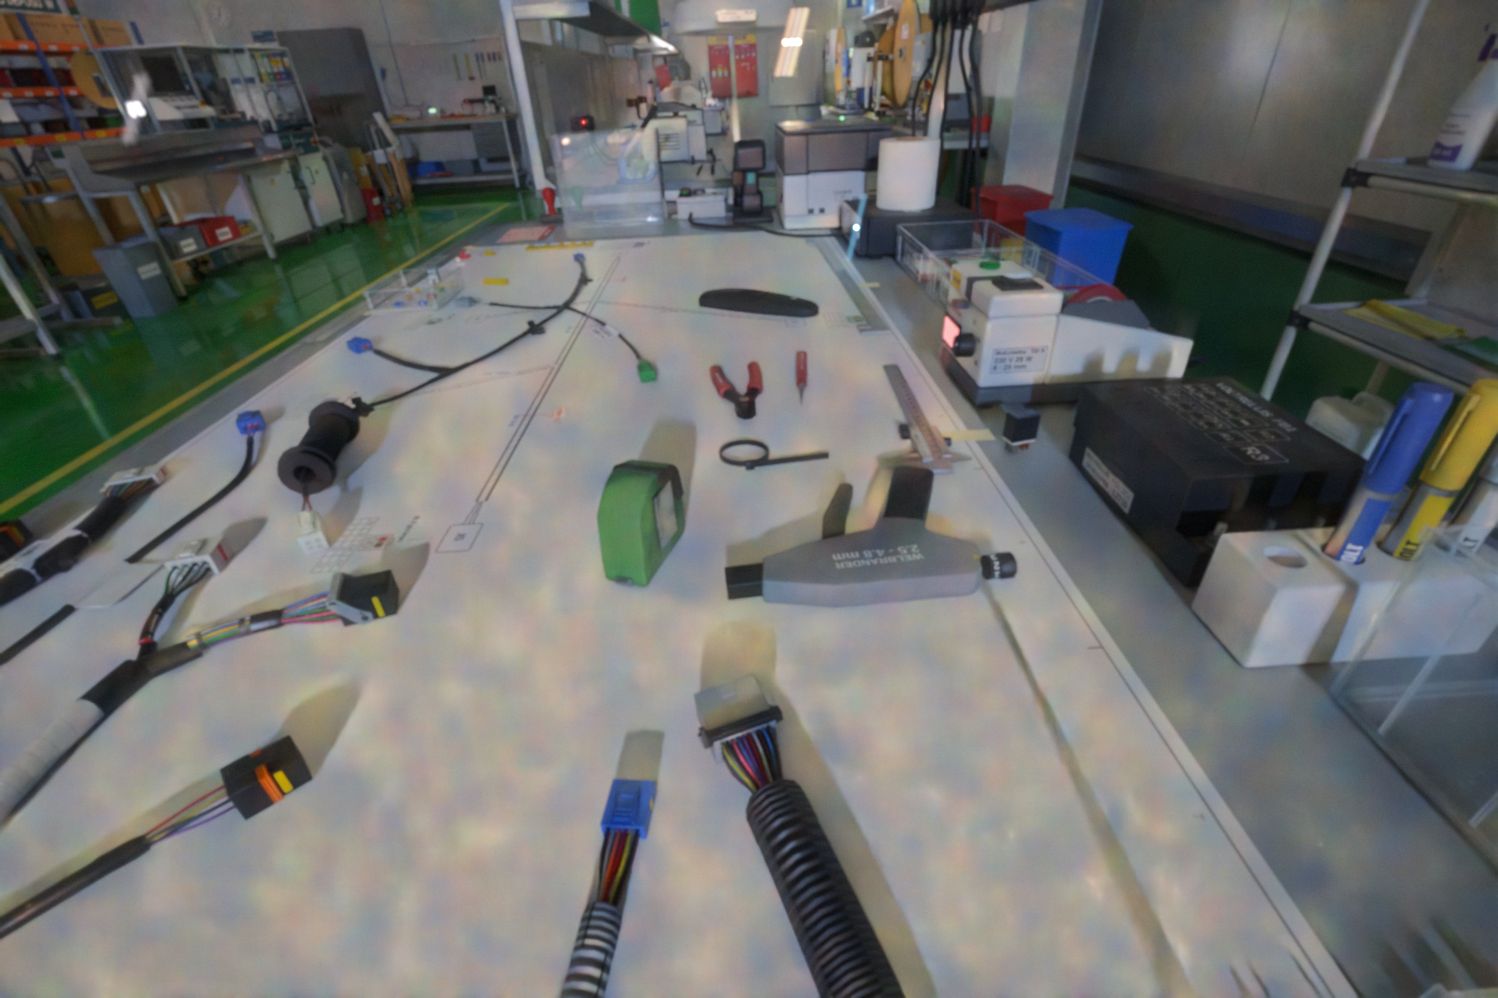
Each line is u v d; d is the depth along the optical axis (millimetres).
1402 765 300
